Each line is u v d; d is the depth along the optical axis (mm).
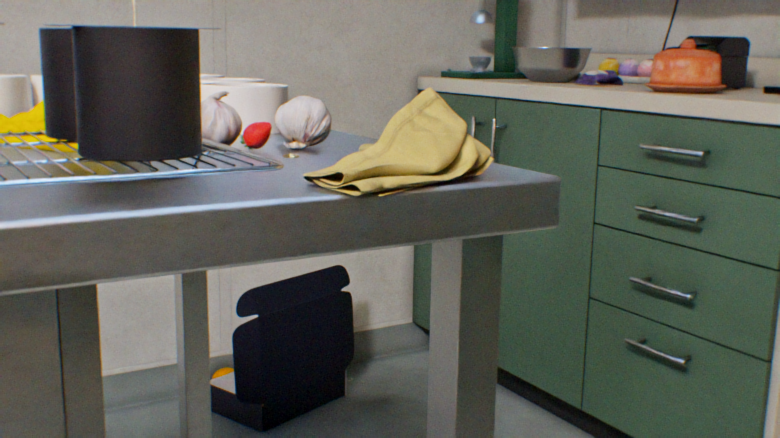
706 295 1782
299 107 744
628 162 1937
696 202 1783
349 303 2465
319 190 554
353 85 2552
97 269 470
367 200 552
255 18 2357
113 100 524
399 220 567
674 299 1857
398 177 557
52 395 500
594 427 2225
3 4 2028
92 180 488
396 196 563
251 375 2182
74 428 530
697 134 1765
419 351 2834
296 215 527
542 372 2264
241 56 2357
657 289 1840
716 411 1786
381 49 2579
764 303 1664
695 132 1769
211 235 501
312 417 2317
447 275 655
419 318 2774
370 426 2269
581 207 2081
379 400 2437
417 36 2635
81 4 2119
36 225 450
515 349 2355
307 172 631
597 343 2075
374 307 2735
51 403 500
